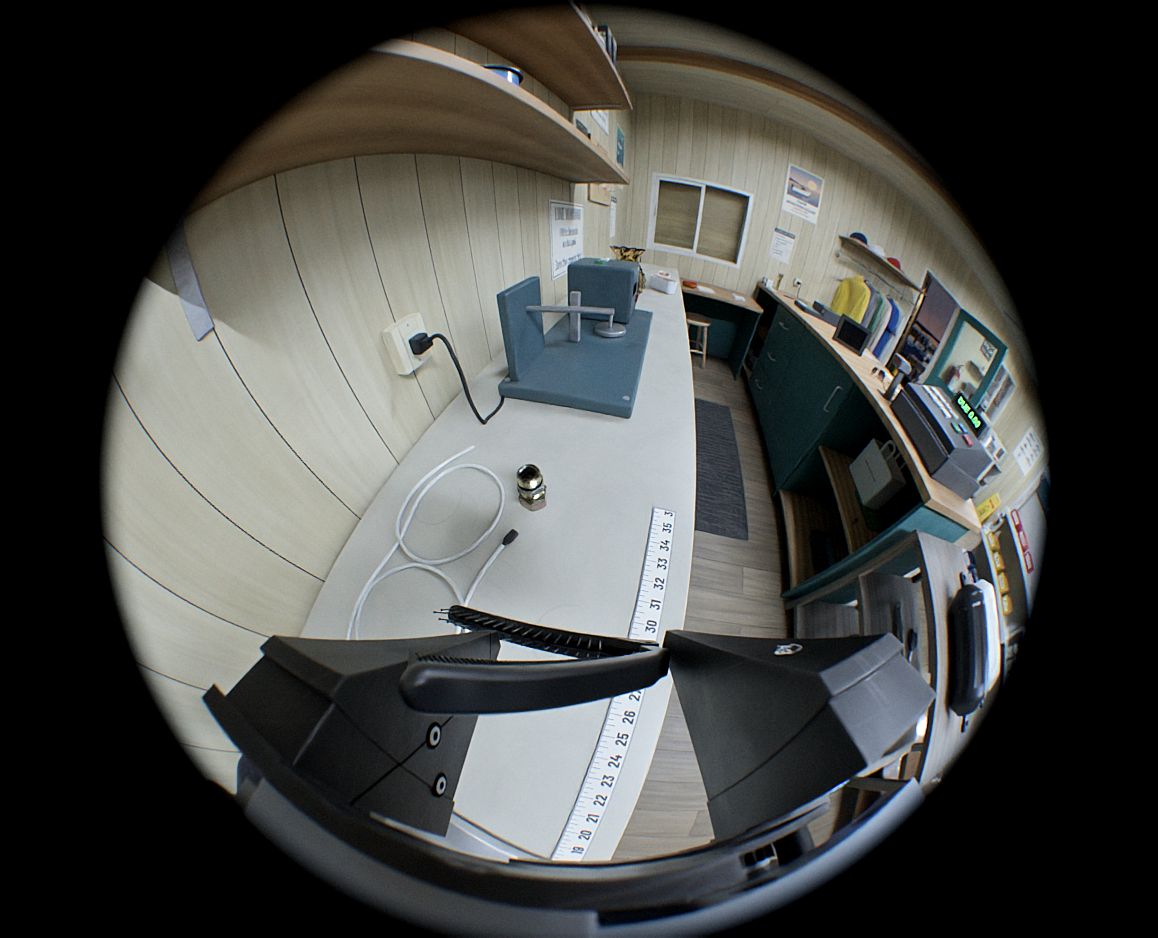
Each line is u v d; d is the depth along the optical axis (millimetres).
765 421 1614
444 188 265
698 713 61
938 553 318
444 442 435
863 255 977
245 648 128
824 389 944
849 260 1110
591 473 391
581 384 479
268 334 144
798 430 1177
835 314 1091
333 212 137
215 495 117
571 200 699
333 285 198
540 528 338
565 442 430
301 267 144
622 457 410
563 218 703
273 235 86
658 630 258
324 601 256
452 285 408
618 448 421
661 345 658
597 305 646
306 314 182
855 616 821
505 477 388
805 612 898
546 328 722
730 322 2164
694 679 69
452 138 157
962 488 273
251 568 163
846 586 806
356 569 291
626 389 470
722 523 1319
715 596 1092
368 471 356
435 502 361
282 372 179
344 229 167
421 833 85
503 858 80
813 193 834
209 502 109
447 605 275
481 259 449
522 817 129
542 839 110
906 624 433
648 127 929
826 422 928
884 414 537
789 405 1296
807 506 1243
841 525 1148
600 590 290
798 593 971
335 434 282
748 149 801
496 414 476
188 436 76
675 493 369
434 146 166
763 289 1632
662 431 446
